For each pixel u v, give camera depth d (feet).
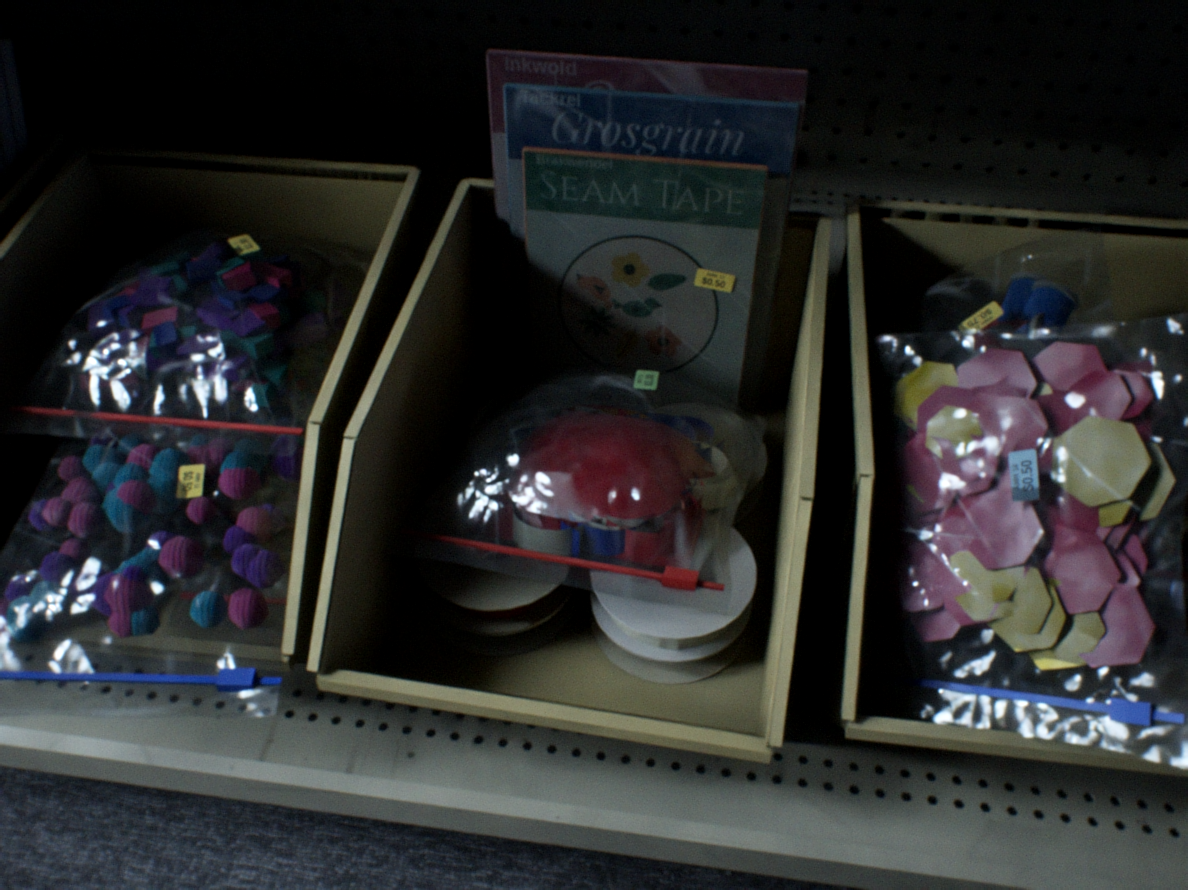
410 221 2.257
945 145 3.013
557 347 2.338
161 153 2.305
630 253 2.156
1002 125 2.948
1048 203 2.980
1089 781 1.864
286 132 3.251
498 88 2.033
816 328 1.917
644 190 2.060
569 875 2.312
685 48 2.927
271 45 3.099
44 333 2.220
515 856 2.341
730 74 1.951
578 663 2.011
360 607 1.871
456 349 2.271
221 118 3.293
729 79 1.957
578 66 1.982
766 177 2.007
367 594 1.900
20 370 2.151
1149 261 2.171
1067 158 2.988
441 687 1.719
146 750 1.919
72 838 2.374
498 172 2.150
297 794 1.909
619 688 1.976
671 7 2.854
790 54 2.896
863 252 2.241
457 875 2.314
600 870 2.319
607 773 1.880
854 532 1.784
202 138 3.229
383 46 3.051
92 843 2.367
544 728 1.938
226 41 3.110
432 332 2.084
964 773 1.875
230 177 2.314
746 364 2.347
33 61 3.249
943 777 1.871
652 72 1.969
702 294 2.194
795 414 2.030
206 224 2.410
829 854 1.792
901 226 2.187
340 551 1.739
